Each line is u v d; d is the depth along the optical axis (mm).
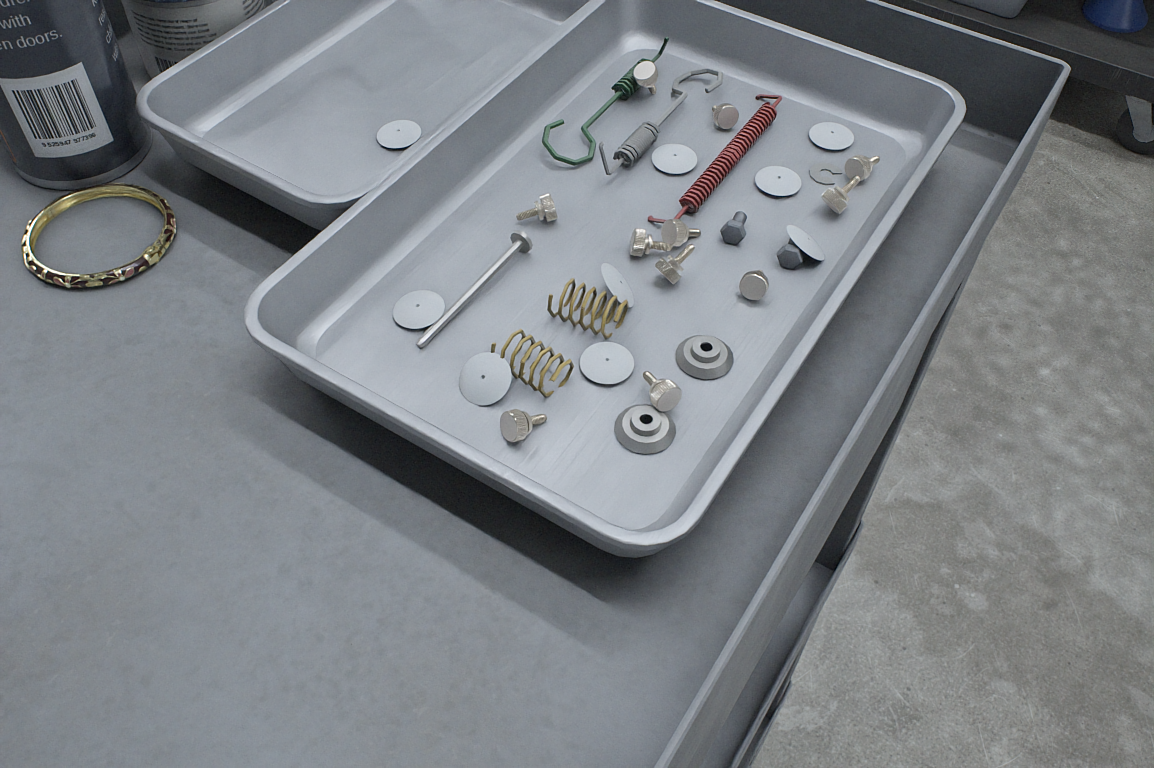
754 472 402
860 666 1253
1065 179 1837
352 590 367
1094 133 1922
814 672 1247
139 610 360
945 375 1546
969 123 540
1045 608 1307
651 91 532
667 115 514
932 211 500
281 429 410
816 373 434
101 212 487
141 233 479
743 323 435
